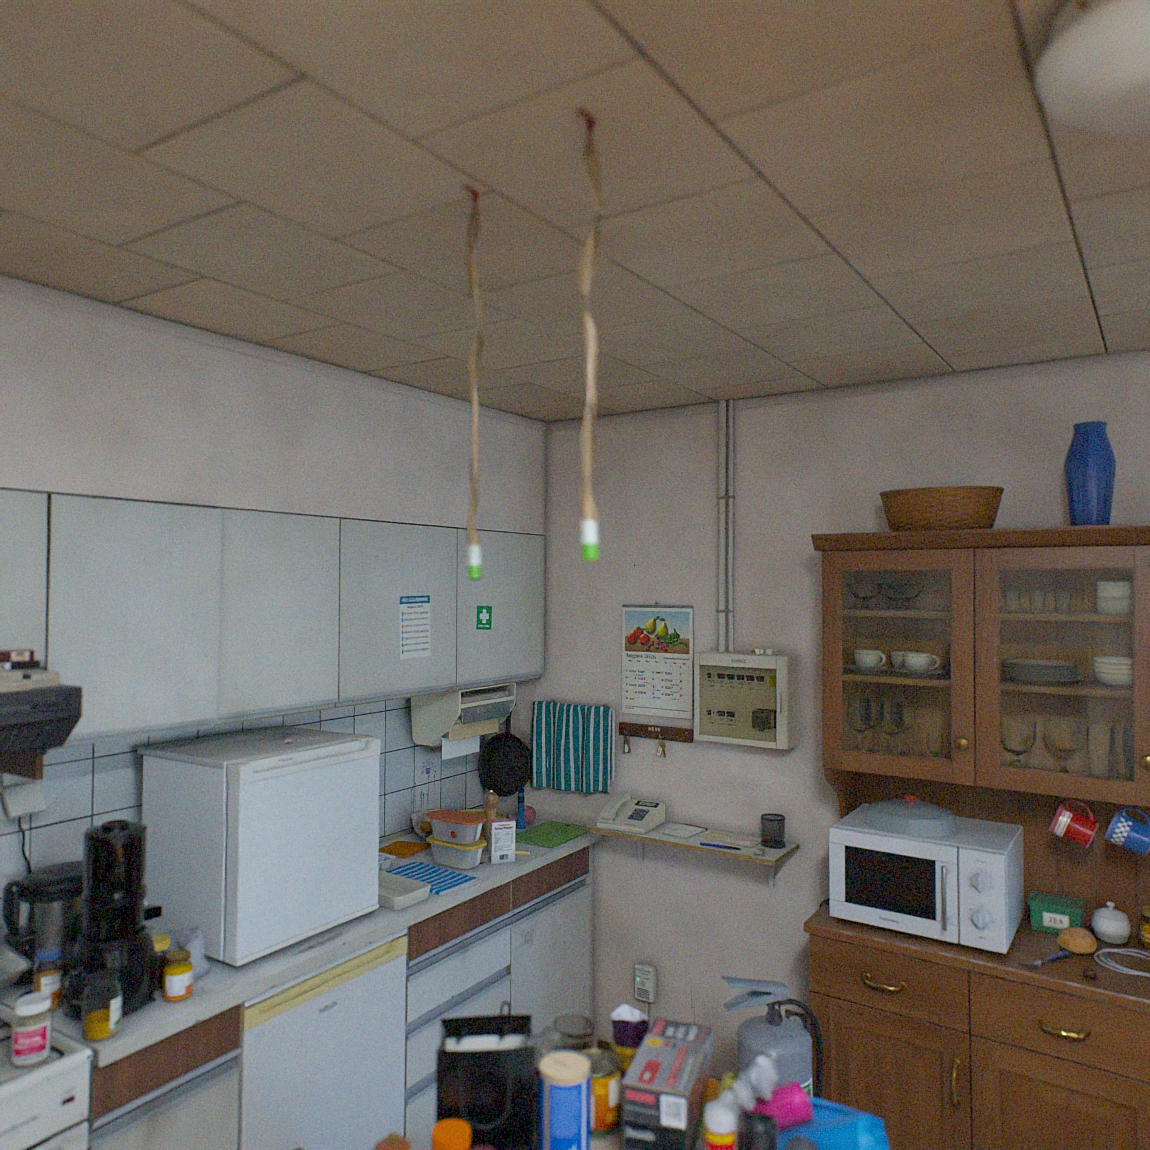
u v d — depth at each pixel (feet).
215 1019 6.957
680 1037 5.758
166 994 6.825
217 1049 6.974
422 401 10.124
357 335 7.970
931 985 7.961
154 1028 6.473
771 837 9.931
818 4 3.461
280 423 8.504
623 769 11.412
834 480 9.970
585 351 4.251
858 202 5.199
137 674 7.292
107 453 7.130
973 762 8.182
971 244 5.841
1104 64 3.368
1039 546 7.935
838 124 4.334
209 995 6.943
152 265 6.281
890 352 8.495
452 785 12.108
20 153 4.696
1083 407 8.670
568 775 11.604
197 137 4.493
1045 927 8.401
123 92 4.105
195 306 7.183
